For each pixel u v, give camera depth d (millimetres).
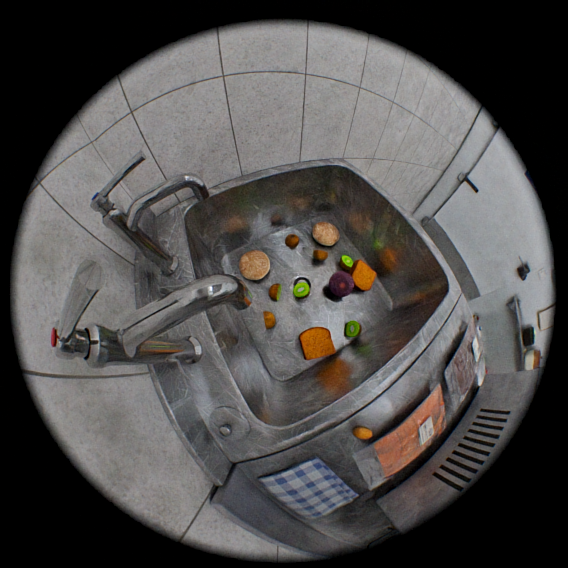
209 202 356
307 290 479
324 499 103
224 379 202
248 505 74
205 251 415
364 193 410
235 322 388
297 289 497
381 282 532
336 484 121
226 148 270
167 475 56
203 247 410
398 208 332
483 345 747
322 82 142
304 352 430
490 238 481
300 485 124
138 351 91
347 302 512
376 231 450
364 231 502
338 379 264
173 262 257
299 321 492
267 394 293
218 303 94
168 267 248
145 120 97
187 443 114
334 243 567
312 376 357
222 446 159
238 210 432
